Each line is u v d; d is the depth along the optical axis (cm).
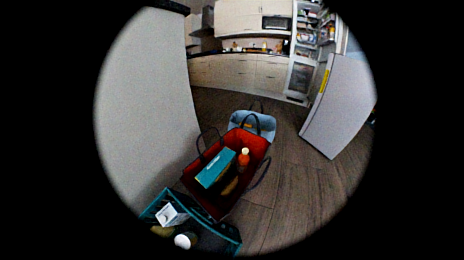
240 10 111.2
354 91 27.3
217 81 205.1
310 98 124.4
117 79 10.9
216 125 93.6
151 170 25.3
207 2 114.8
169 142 34.6
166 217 13.7
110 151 10.3
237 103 143.7
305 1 48.7
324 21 48.9
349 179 27.5
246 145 50.5
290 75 136.6
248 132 44.5
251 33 145.9
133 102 17.4
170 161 35.9
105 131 9.3
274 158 60.1
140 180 19.4
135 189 16.1
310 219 19.1
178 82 32.5
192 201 30.0
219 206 31.8
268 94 174.9
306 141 72.6
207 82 219.8
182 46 27.3
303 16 75.4
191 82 255.9
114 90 10.9
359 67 19.5
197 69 211.8
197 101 148.1
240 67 164.4
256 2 90.5
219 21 139.4
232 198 36.6
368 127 79.0
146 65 18.0
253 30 129.7
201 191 34.6
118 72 10.6
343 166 39.3
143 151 22.3
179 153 41.5
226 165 30.2
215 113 114.7
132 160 17.6
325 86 47.4
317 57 99.0
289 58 117.0
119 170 12.0
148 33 13.5
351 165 36.2
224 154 34.1
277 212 28.0
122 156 14.1
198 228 20.1
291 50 108.4
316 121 60.1
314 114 62.0
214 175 26.1
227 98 161.7
